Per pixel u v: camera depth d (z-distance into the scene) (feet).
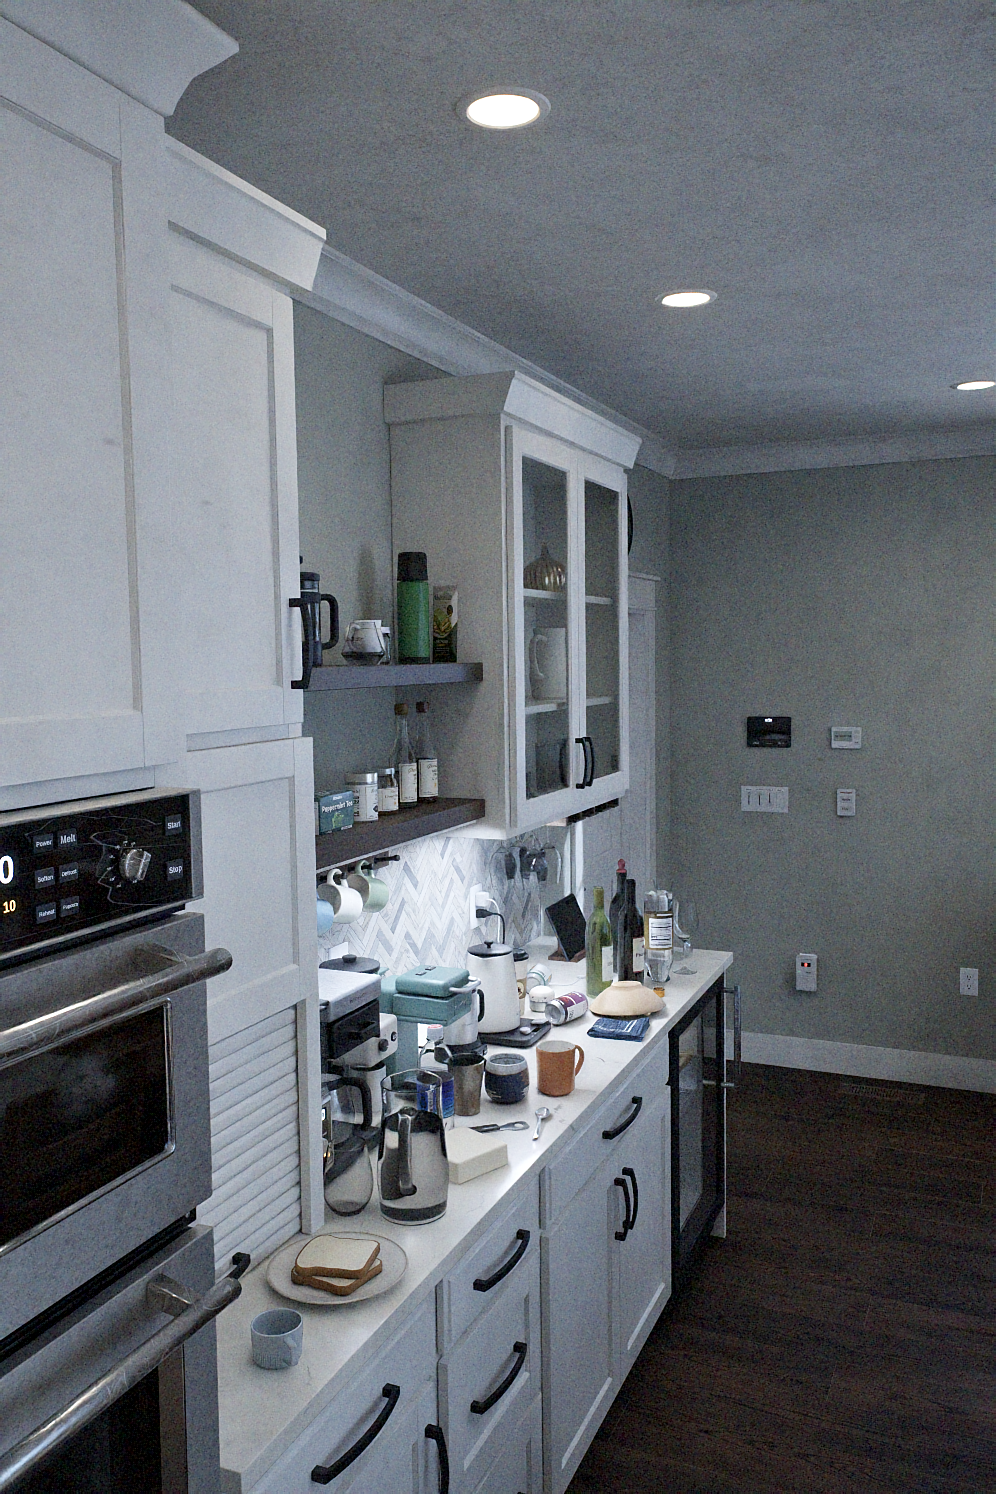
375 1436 5.487
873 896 17.054
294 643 6.220
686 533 17.748
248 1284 5.992
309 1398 5.072
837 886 17.246
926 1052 16.923
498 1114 8.136
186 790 4.202
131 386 4.042
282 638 6.118
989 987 16.524
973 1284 11.629
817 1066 17.508
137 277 4.062
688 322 10.633
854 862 17.125
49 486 3.751
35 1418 3.607
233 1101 5.933
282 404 6.084
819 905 17.369
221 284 5.612
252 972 5.983
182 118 6.501
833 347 11.600
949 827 16.576
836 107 6.485
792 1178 13.973
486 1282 6.721
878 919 17.050
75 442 3.850
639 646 16.781
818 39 5.766
